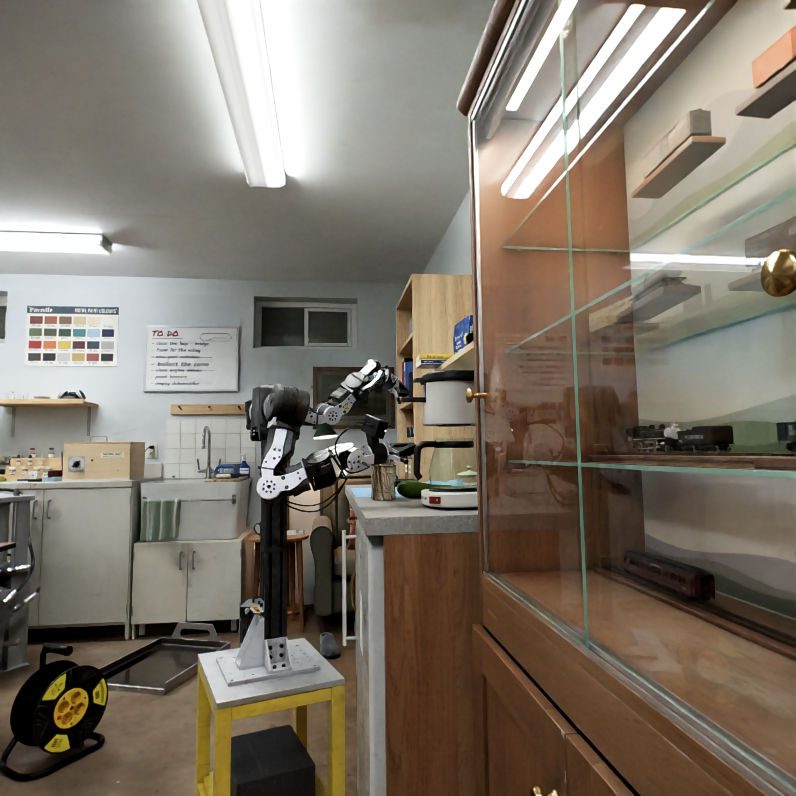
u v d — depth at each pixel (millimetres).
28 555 3241
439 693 1219
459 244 2967
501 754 1002
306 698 1432
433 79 1944
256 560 3534
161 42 1753
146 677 2675
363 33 1726
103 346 3989
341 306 4365
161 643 3140
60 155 2406
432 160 2486
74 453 3359
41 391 3914
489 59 1109
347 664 2855
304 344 4310
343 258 3731
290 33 1722
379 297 4276
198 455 3997
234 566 3374
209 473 3930
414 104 2083
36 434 3883
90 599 3259
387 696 1205
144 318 4047
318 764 1944
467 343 2000
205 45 1768
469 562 1254
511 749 948
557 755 740
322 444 4118
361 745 1526
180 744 2089
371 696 1254
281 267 3896
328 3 1609
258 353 4123
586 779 658
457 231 3011
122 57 1817
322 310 4352
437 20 1678
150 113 2118
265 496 1388
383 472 1635
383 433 1476
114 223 3120
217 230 3236
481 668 1101
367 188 2743
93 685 2075
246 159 2323
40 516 3268
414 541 1243
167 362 4027
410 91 2007
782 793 417
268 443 1443
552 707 792
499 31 1035
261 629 1545
